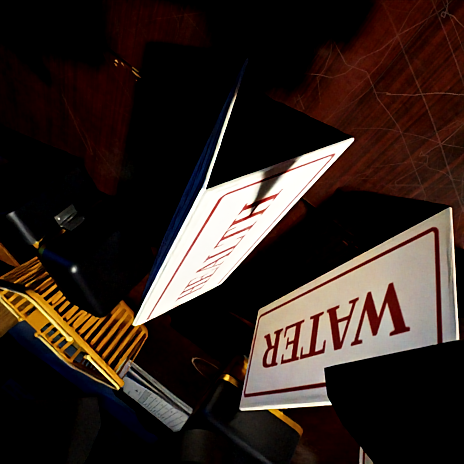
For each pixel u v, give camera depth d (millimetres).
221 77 200
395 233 207
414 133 166
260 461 284
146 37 209
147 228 349
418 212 191
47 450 104
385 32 147
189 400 684
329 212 222
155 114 245
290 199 213
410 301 177
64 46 248
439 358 79
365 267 219
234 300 351
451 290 160
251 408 282
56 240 313
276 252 272
